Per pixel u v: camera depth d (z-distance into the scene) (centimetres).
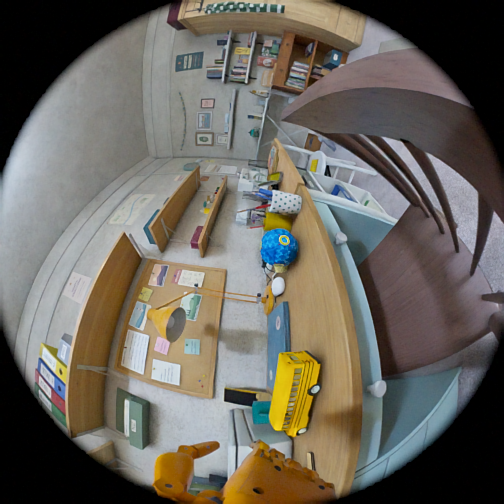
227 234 110.0
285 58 74.5
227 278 87.9
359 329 21.8
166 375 47.7
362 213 50.5
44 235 46.9
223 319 72.5
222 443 30.5
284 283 52.0
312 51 61.6
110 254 54.6
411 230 27.4
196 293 70.8
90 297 40.0
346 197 71.6
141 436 19.2
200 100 138.0
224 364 58.1
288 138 169.5
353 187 84.6
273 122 152.6
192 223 112.3
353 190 86.4
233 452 14.2
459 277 11.9
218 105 147.3
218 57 85.1
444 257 16.6
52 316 37.2
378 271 39.6
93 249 80.1
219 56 83.9
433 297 18.3
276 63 81.5
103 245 84.6
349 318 20.3
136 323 59.4
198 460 20.5
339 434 9.3
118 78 49.5
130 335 54.5
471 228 17.8
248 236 111.8
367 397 13.2
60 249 66.3
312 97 6.8
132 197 126.3
